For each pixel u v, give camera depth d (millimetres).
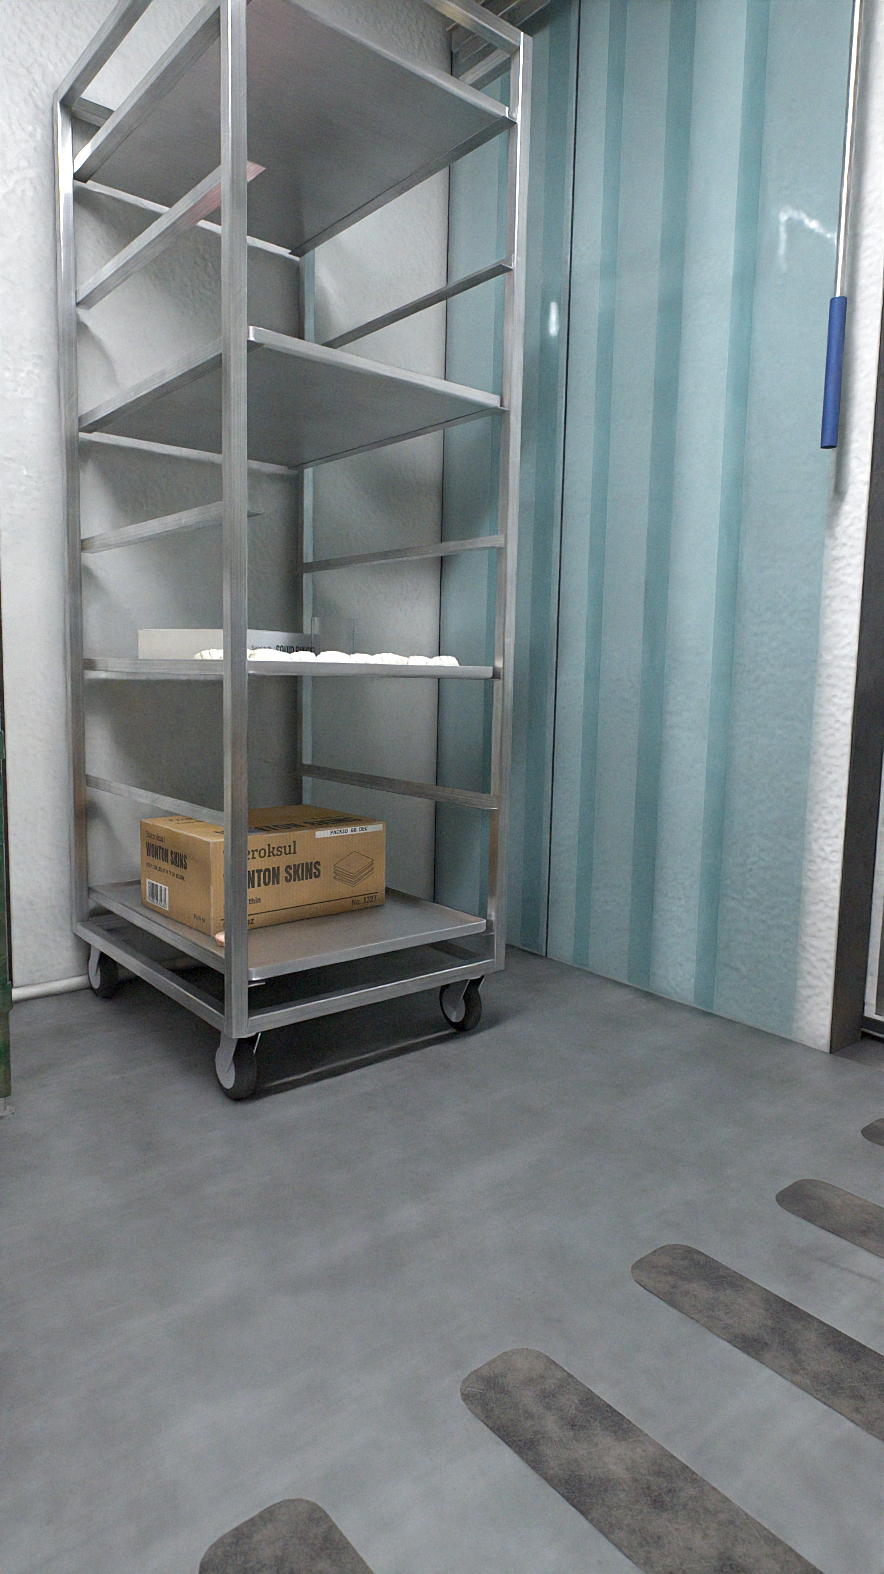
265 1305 935
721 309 1683
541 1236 1061
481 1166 1208
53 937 1797
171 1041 1589
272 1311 927
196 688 1933
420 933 1575
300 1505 711
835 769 1566
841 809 1562
